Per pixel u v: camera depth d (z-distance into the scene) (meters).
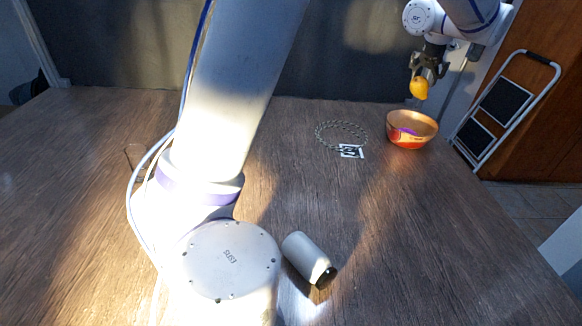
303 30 1.349
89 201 0.851
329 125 1.342
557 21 1.778
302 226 0.849
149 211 0.499
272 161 1.085
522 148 2.084
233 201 0.525
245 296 0.382
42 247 0.720
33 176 0.911
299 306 0.662
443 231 0.884
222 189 0.483
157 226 0.491
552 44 1.806
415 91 1.079
